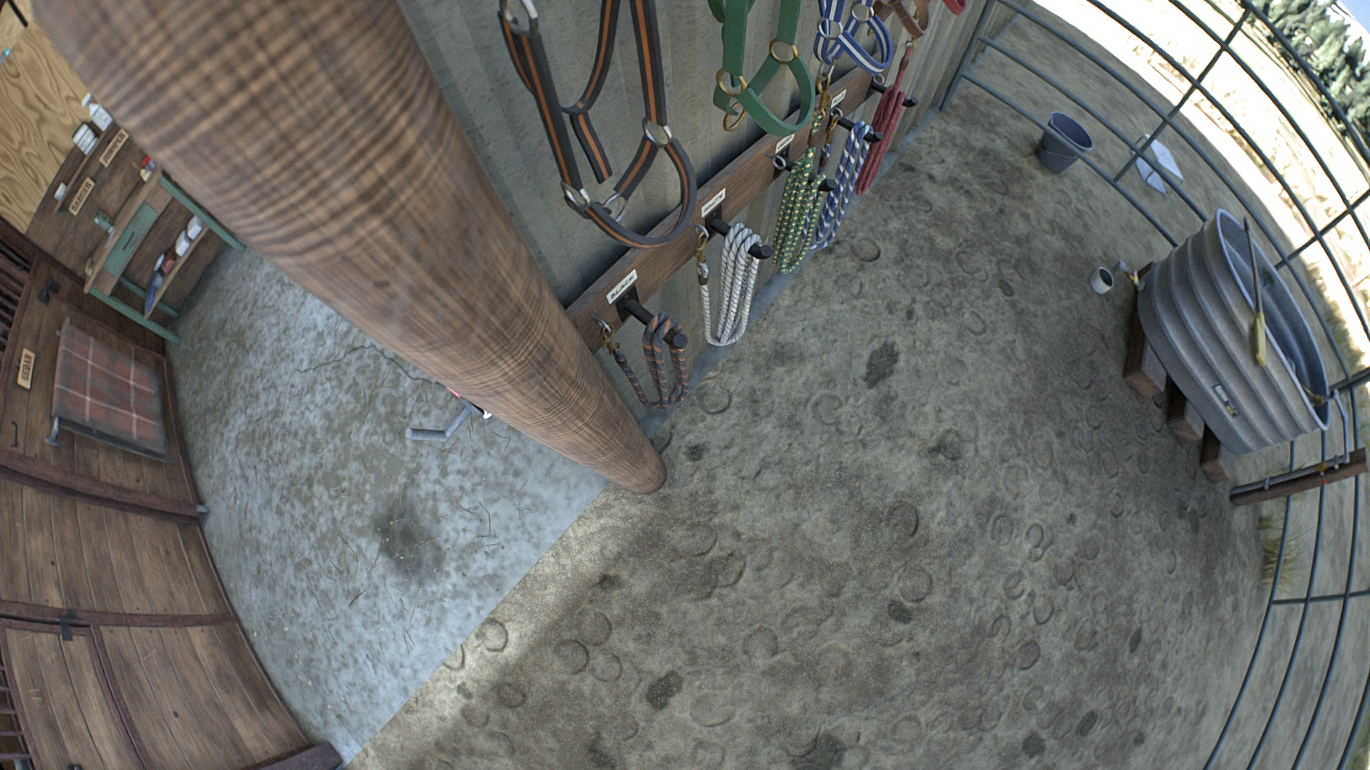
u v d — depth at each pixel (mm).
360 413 1431
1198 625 952
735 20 335
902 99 889
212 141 76
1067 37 1182
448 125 175
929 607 1171
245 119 80
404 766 933
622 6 349
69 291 731
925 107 1809
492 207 233
